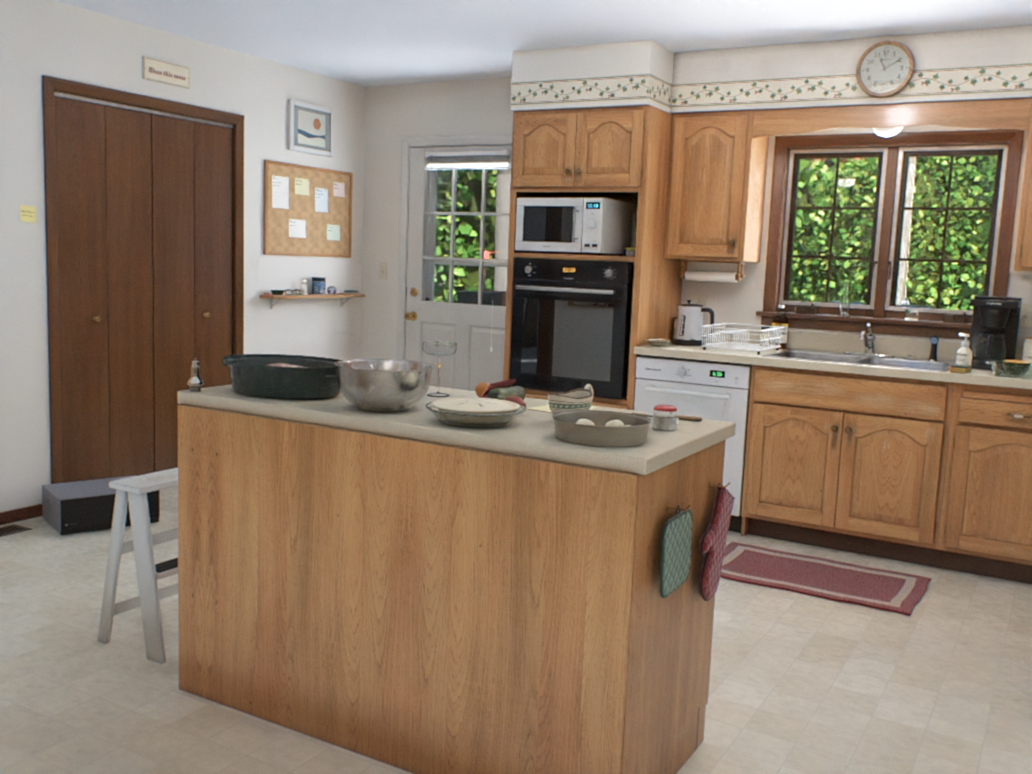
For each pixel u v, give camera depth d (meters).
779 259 5.284
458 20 4.605
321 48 5.366
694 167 5.115
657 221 5.139
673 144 5.180
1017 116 4.373
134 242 5.081
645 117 4.925
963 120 4.482
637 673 2.254
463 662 2.412
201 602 2.869
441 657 2.445
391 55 5.475
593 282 5.170
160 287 5.251
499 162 6.054
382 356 6.665
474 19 4.573
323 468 2.585
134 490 3.120
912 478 4.425
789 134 5.174
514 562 2.311
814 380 4.603
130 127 4.993
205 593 2.857
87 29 4.719
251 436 2.706
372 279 6.648
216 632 2.848
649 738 2.368
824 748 2.749
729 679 3.181
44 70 4.549
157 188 5.173
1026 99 4.350
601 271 5.091
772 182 5.225
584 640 2.235
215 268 5.570
